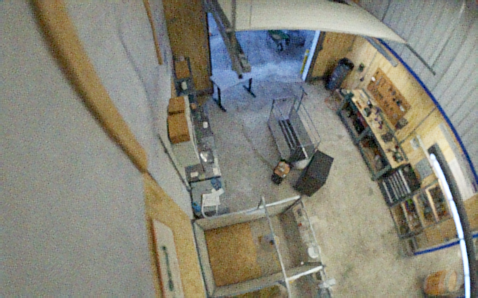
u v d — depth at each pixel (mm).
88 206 553
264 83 6055
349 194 4186
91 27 639
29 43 298
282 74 6328
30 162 325
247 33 7839
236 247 3593
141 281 747
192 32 4010
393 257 3262
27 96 322
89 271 431
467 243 596
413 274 2903
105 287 465
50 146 425
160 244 1232
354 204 4051
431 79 2518
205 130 3982
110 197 716
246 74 4972
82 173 568
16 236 212
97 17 680
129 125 1155
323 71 5928
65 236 393
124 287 570
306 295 3064
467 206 1818
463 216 701
